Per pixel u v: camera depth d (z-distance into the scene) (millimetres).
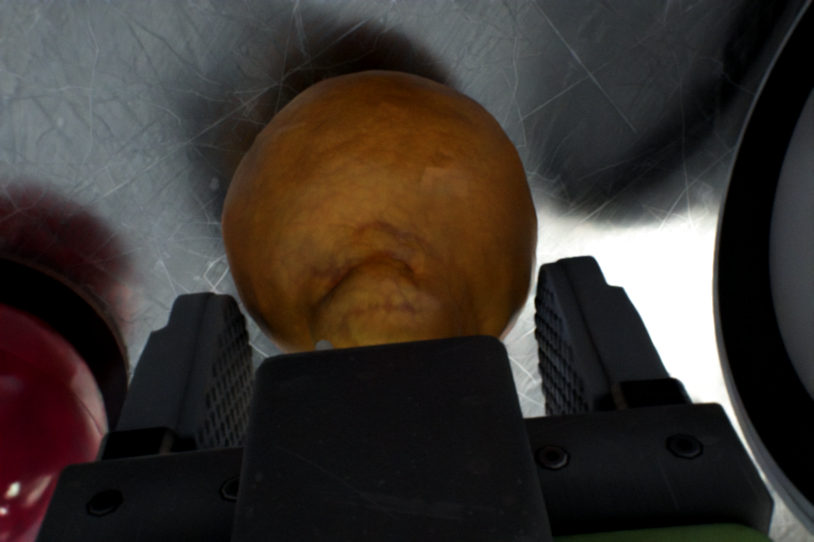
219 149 221
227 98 216
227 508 121
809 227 206
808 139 214
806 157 213
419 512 89
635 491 118
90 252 227
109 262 229
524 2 217
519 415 101
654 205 248
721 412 129
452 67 221
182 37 208
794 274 206
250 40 211
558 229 246
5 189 217
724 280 224
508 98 227
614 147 238
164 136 217
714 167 246
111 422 244
